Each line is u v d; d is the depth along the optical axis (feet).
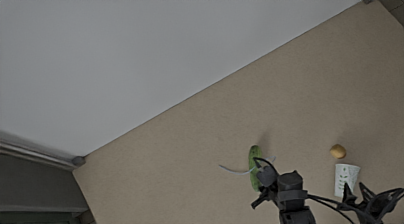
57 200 4.405
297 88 2.947
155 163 2.763
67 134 2.315
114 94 2.200
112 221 2.629
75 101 2.021
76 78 1.835
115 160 2.775
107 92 2.132
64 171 5.082
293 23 2.796
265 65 3.019
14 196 3.594
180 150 2.793
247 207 2.647
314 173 2.721
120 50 1.835
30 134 2.062
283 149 2.784
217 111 2.893
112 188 2.706
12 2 1.238
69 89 1.886
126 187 2.707
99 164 2.767
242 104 2.909
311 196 1.806
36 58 1.545
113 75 2.005
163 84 2.458
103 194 2.693
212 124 2.858
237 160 2.762
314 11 2.821
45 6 1.331
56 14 1.394
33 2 1.286
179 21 1.903
